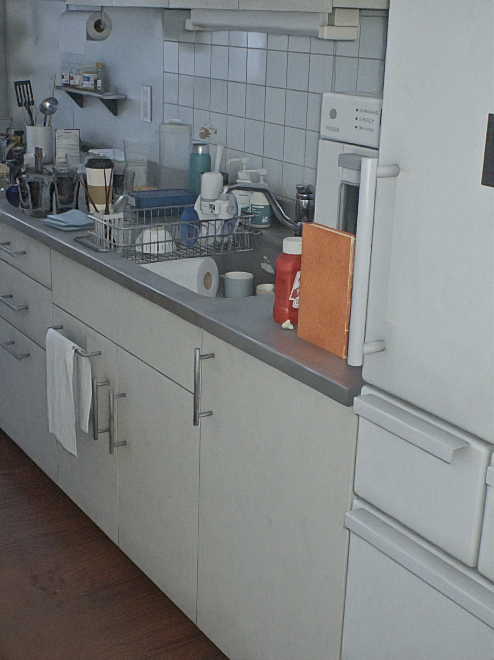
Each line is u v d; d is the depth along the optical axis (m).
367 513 1.518
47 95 4.069
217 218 2.561
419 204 1.328
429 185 1.306
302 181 2.676
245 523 1.973
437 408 1.358
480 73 1.203
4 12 4.327
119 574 2.575
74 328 2.575
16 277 2.891
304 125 2.631
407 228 1.355
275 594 1.916
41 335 2.788
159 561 2.345
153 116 3.331
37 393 2.887
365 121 1.810
